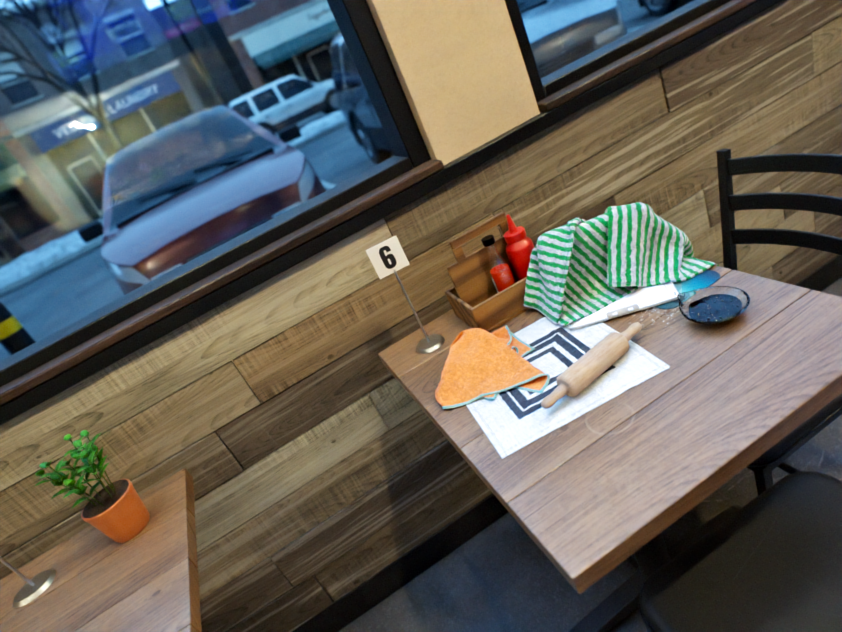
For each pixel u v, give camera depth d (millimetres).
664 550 1275
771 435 717
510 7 1325
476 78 1312
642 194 1580
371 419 1454
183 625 827
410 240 1355
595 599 1395
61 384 1134
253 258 1209
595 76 1397
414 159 1342
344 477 1474
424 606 1573
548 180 1454
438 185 1320
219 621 1454
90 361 1143
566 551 681
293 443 1389
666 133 1550
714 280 1027
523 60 1375
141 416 1231
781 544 873
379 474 1513
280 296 1273
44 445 1173
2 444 1143
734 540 909
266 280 1233
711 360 860
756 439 708
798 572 830
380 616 1602
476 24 1276
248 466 1361
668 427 782
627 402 854
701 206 1675
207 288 1184
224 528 1384
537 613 1425
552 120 1385
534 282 1175
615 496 720
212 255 1266
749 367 815
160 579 937
